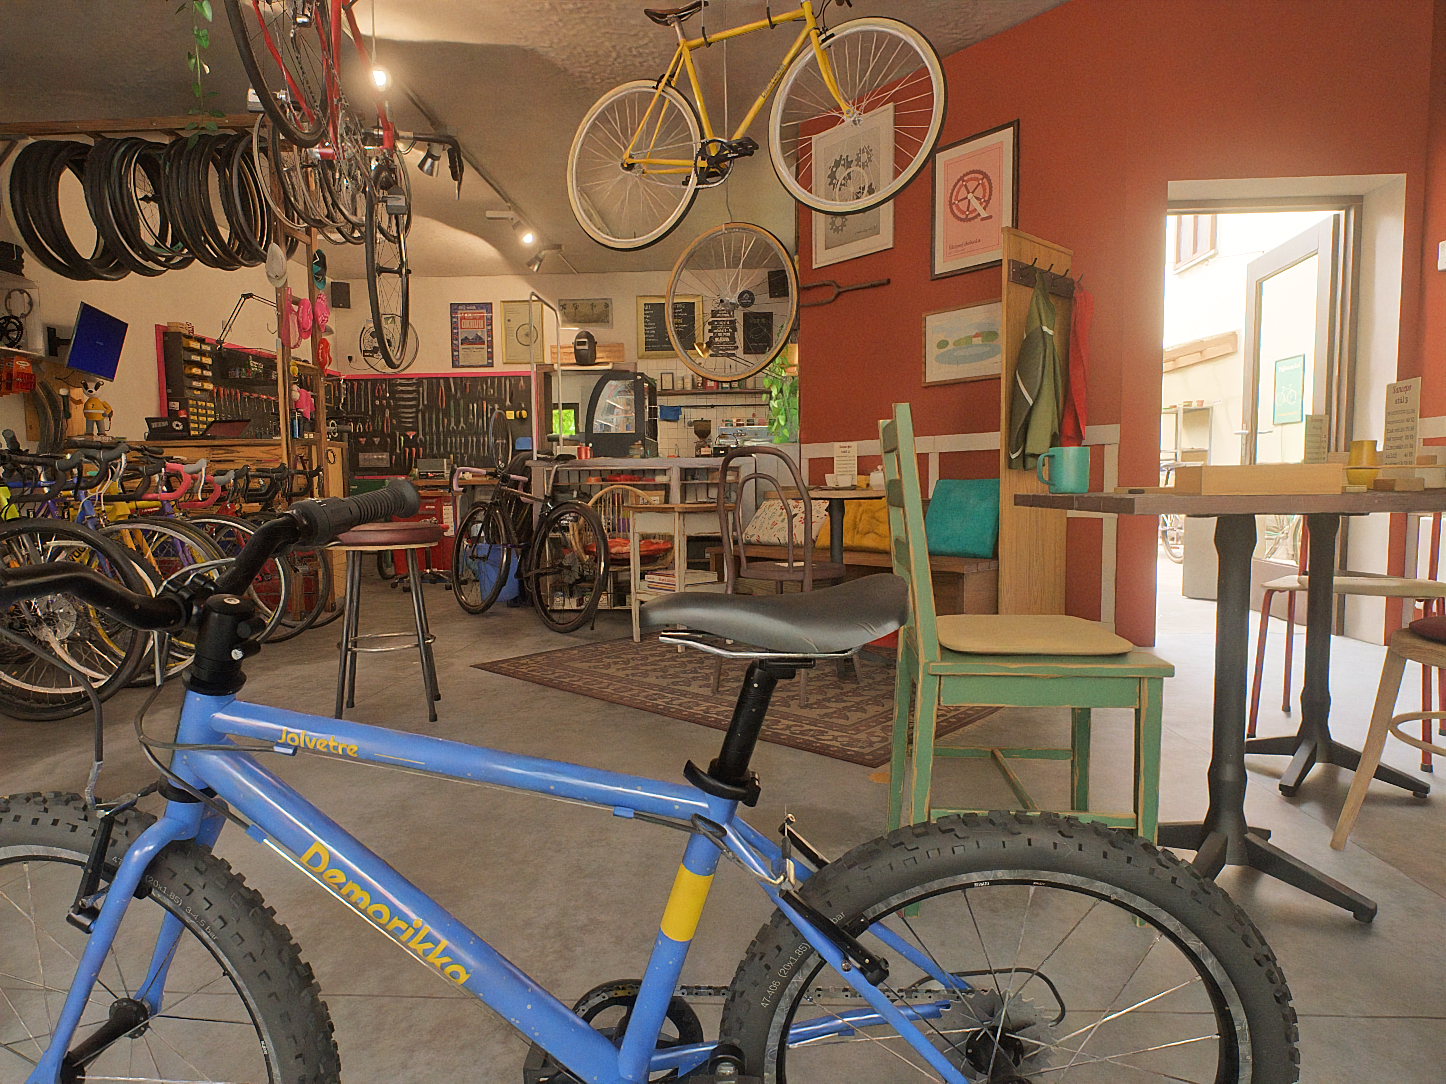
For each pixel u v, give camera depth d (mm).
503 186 6139
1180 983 1272
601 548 4211
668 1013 792
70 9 3839
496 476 5096
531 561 4736
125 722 2807
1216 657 1584
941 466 4537
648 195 6365
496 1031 1179
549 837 1835
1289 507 1245
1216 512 1251
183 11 3867
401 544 2689
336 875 700
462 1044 1152
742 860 676
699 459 5047
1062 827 673
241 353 7212
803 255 5184
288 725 680
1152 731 1405
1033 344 3474
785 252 3459
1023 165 4086
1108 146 3781
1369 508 1239
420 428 8787
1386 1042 1133
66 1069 743
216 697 675
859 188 4822
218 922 701
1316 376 4225
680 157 5643
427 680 2763
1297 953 1349
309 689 3246
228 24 3974
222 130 5136
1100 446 3890
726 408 8646
